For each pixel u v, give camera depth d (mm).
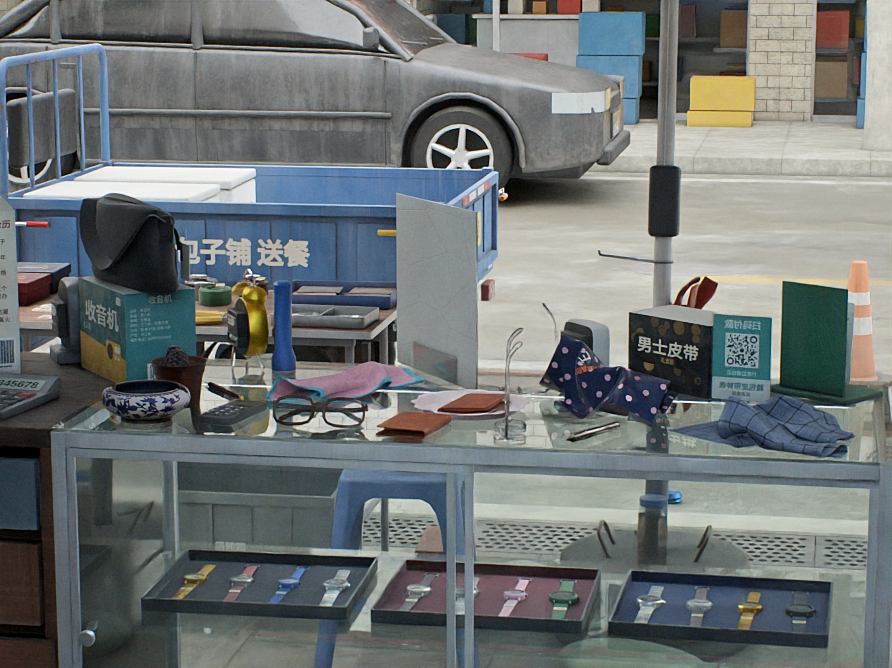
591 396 3235
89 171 7540
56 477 3167
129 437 3136
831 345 3316
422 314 3500
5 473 3165
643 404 3162
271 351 6759
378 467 3079
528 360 8599
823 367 3331
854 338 8078
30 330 5447
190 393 3275
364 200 7579
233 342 3594
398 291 3569
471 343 3361
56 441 3157
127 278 3439
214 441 3114
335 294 5675
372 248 6562
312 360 6736
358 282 5798
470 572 3083
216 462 3120
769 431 3021
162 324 3435
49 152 7200
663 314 3414
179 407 3174
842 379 3309
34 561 3182
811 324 3337
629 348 3449
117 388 3243
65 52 7222
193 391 3277
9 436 3164
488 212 7325
